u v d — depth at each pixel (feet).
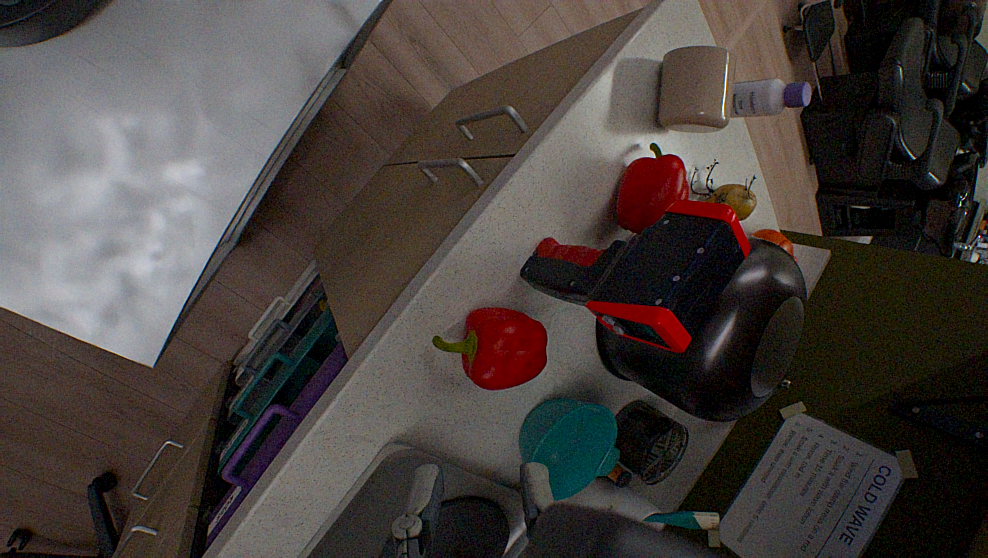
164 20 0.942
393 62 3.465
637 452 1.637
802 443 1.624
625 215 1.339
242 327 3.405
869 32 7.272
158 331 1.145
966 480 1.164
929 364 1.448
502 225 1.235
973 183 6.944
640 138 1.432
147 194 1.041
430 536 0.482
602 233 1.457
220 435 2.255
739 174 1.827
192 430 2.522
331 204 3.544
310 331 2.157
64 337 2.661
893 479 1.319
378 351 1.136
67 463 2.838
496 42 3.898
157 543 1.662
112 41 0.891
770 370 1.267
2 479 2.569
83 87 0.885
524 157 1.242
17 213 0.872
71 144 0.905
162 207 1.071
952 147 6.337
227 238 2.771
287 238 3.423
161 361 3.103
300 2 1.108
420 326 1.184
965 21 5.845
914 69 5.949
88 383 2.822
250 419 1.982
